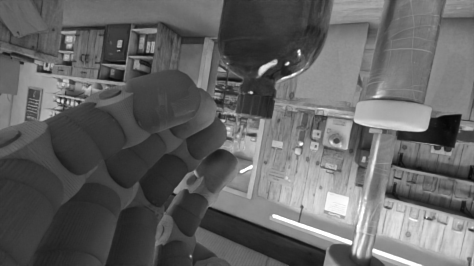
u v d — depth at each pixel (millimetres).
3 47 1240
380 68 128
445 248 1822
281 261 2346
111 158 59
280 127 2443
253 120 7480
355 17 356
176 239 79
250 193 2568
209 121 77
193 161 90
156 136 68
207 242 2550
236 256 2383
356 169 2107
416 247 1920
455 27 311
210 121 78
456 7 292
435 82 317
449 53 313
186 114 55
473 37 304
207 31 2686
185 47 3037
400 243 1969
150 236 65
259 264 2303
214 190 95
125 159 60
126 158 61
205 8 2113
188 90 53
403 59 119
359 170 2097
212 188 94
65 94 4224
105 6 2460
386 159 129
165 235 79
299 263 2267
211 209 2745
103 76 3135
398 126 118
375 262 140
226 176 95
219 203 2758
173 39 2918
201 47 2924
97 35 3097
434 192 1859
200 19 2378
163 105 50
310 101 473
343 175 2153
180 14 2338
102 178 55
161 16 2473
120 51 2909
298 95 411
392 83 121
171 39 2882
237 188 2694
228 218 2623
